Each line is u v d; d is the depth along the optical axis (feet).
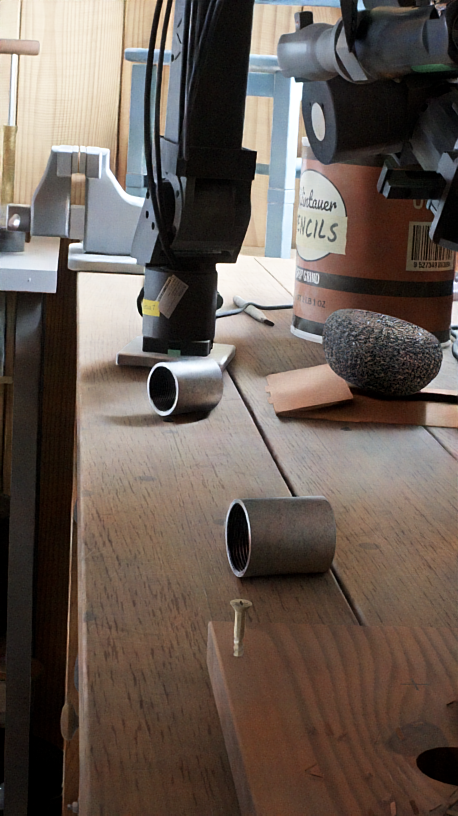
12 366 7.037
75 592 6.917
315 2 7.625
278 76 6.854
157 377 3.324
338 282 4.354
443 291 4.414
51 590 8.813
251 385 3.702
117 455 2.906
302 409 3.365
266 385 3.716
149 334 3.864
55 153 5.737
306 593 2.175
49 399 8.616
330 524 2.225
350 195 4.301
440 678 1.721
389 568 2.318
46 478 8.694
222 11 3.626
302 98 3.404
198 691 1.788
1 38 7.945
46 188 5.757
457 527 2.573
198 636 1.971
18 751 7.302
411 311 4.347
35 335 6.957
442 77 3.311
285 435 3.183
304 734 1.543
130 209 5.797
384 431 3.292
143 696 1.760
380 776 1.455
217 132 3.702
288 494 2.713
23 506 7.091
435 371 3.507
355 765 1.477
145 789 1.521
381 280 4.315
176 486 2.712
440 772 1.537
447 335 4.486
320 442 3.141
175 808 1.485
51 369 8.587
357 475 2.886
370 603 2.148
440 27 2.419
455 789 1.422
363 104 3.257
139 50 7.185
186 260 3.835
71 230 5.847
